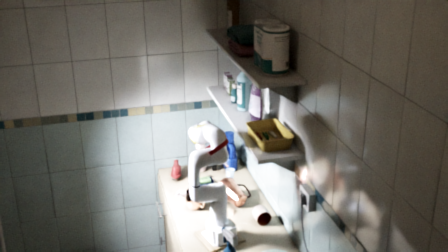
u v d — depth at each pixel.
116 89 3.161
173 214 2.916
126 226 3.505
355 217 1.992
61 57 3.019
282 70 2.322
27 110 3.080
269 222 2.809
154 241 3.596
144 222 3.526
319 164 2.267
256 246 2.646
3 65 2.960
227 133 3.305
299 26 2.318
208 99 3.323
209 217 2.885
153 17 3.062
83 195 3.353
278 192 2.842
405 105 1.593
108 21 3.010
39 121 3.120
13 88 3.017
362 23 1.788
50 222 3.365
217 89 3.216
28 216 3.315
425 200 1.545
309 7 2.195
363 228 1.939
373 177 1.828
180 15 3.095
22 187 3.239
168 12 3.072
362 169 1.899
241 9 3.146
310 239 2.462
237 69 3.298
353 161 1.960
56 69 3.036
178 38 3.140
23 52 2.961
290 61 2.468
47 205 3.319
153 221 3.540
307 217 2.469
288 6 2.418
